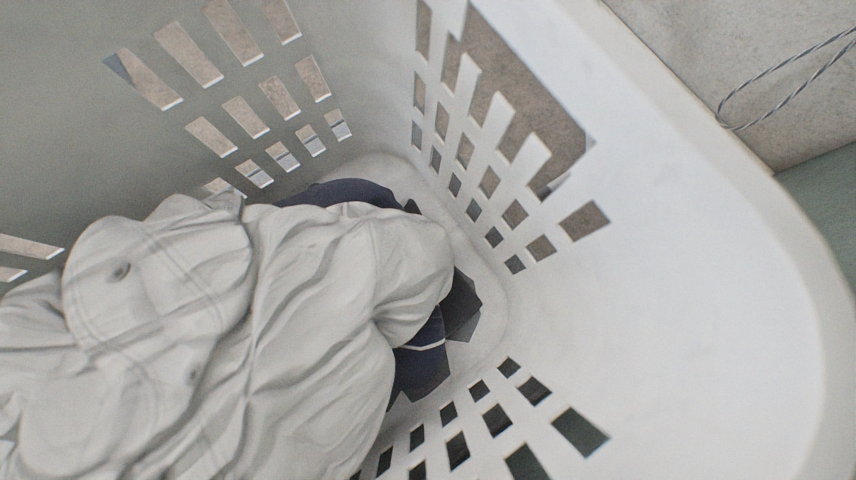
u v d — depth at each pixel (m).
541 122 0.862
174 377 0.174
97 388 0.186
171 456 0.167
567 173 0.804
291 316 0.206
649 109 0.120
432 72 0.239
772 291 0.113
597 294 0.206
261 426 0.184
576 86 0.141
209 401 0.176
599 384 0.183
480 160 0.251
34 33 0.169
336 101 0.317
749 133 0.695
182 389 0.171
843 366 0.099
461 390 0.308
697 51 0.689
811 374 0.101
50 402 0.177
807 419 0.098
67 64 0.186
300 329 0.207
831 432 0.095
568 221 0.802
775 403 0.107
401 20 0.232
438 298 0.278
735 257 0.122
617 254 0.178
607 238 0.178
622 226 0.164
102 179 0.248
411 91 0.287
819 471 0.093
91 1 0.172
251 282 0.221
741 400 0.116
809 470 0.093
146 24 0.192
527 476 0.306
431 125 0.293
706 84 0.711
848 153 0.529
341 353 0.215
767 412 0.107
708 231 0.127
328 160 0.381
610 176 0.153
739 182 0.112
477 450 0.203
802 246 0.107
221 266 0.218
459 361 0.352
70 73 0.189
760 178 0.112
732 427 0.114
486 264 0.373
